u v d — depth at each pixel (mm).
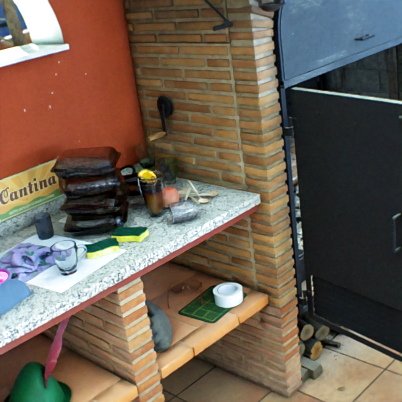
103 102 2654
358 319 2488
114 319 2140
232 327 2498
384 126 2084
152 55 2625
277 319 2649
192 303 2637
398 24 2885
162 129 2741
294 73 2403
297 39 2384
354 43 2655
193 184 2659
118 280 2040
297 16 2362
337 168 2312
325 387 2811
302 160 2444
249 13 2221
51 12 2431
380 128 2100
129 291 2100
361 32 2679
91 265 2091
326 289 2584
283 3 2107
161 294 2748
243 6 2228
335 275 2499
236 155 2489
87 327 2293
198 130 2587
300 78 2433
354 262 2393
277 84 2371
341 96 2190
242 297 2597
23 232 2426
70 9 2471
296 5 2348
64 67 2496
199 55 2447
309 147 2392
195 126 2596
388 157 2111
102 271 2044
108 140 2704
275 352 2733
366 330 2467
